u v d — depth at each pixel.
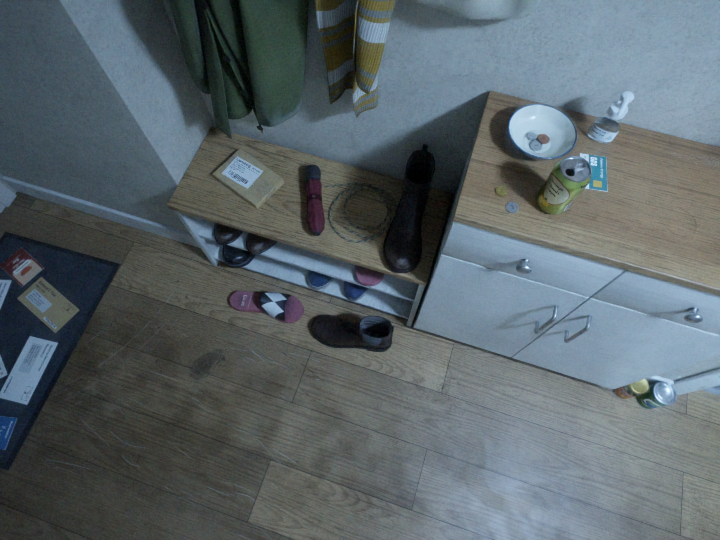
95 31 0.950
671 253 0.879
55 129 1.327
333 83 1.089
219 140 1.465
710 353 1.098
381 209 1.371
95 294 1.734
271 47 0.959
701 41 0.807
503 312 1.267
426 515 1.459
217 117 1.157
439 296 1.308
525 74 0.975
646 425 1.571
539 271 1.008
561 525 1.451
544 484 1.497
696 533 1.446
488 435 1.554
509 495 1.483
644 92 0.926
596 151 0.971
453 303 1.321
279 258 1.534
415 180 1.361
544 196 0.880
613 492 1.489
